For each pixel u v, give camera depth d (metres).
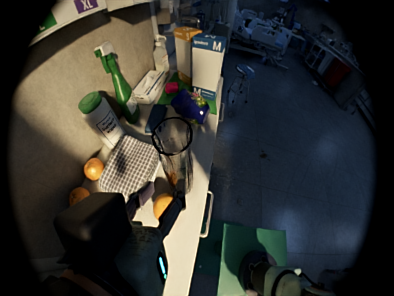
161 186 0.338
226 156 1.380
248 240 0.429
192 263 0.249
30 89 0.142
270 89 2.143
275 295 0.204
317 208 1.053
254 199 1.143
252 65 2.664
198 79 0.463
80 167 0.321
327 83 2.331
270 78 2.390
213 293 0.775
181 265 0.247
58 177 0.246
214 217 1.071
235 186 1.211
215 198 1.155
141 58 0.511
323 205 1.061
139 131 0.435
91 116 0.258
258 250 0.395
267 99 1.960
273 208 1.092
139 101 0.504
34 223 0.176
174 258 0.254
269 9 4.253
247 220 1.050
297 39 4.081
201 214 0.304
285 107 1.886
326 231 0.920
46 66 0.162
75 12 0.143
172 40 0.763
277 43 2.200
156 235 0.053
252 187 1.203
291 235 0.953
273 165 1.326
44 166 0.204
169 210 0.086
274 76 2.469
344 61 1.887
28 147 0.160
